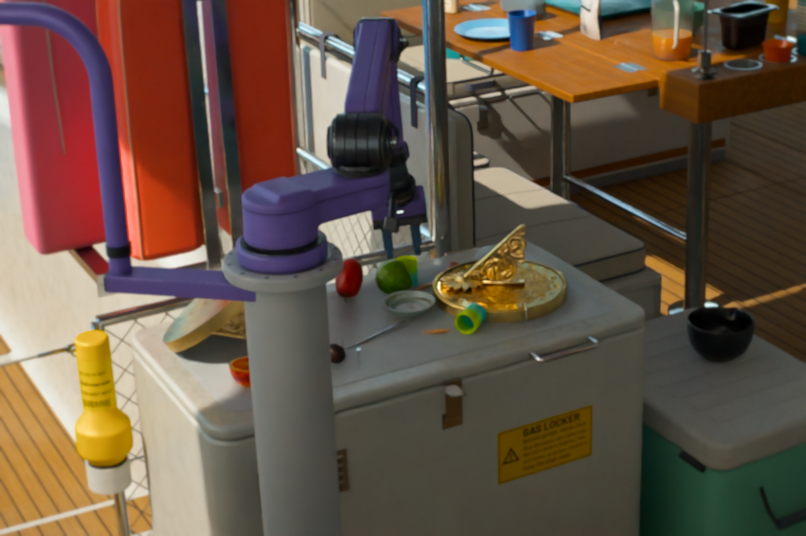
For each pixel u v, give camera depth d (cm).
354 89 225.7
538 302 286.8
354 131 217.5
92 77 209.7
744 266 462.3
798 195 516.0
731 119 593.0
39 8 208.4
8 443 526.0
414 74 489.2
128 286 219.5
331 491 229.2
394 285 293.8
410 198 270.2
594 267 351.5
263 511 231.0
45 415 544.5
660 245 479.1
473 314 279.0
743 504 300.0
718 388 313.8
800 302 437.5
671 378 318.2
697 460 298.4
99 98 210.6
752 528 303.9
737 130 580.6
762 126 584.4
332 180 218.7
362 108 222.4
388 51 237.4
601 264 352.3
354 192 218.7
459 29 426.5
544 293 290.2
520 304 286.2
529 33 407.6
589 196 519.9
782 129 580.6
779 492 304.1
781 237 482.5
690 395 311.1
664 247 477.5
